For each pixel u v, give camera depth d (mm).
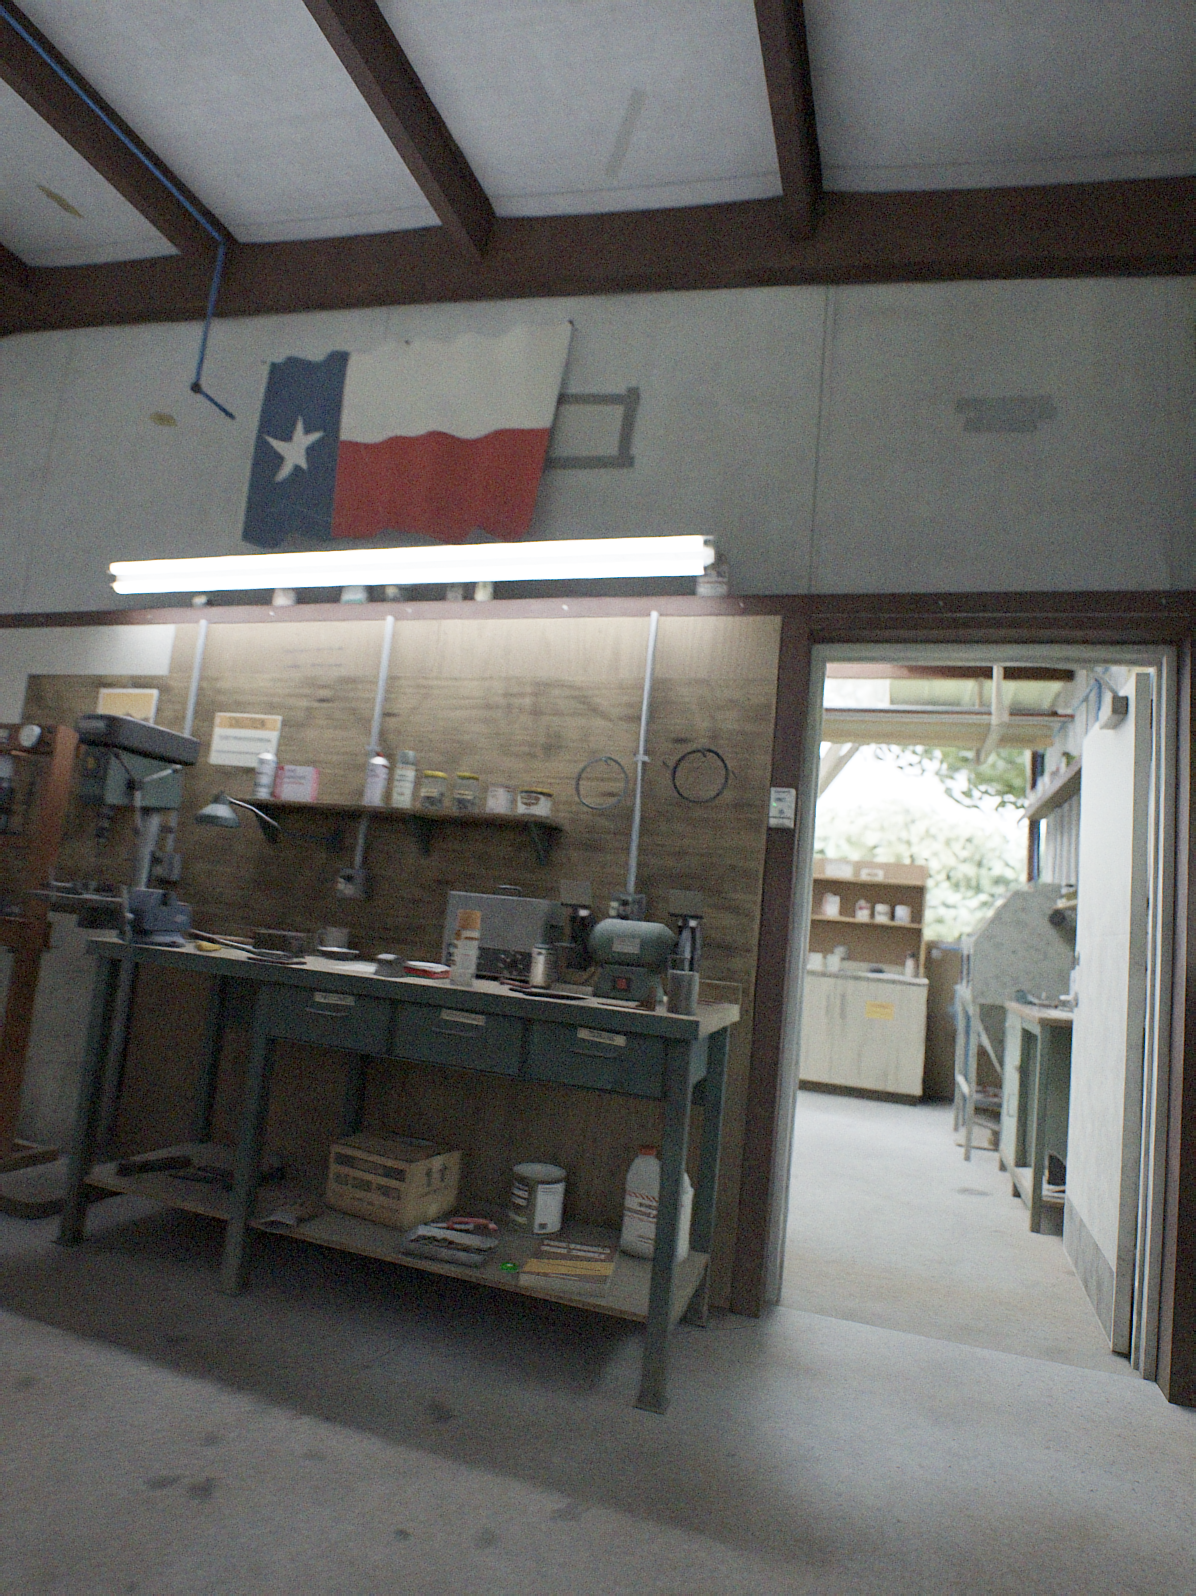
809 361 3232
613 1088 2202
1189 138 2686
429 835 3180
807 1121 5641
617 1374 2221
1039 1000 4922
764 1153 2693
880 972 7049
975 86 2652
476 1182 2953
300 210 3740
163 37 2955
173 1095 3364
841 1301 2811
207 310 3861
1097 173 2876
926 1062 7016
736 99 2873
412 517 3522
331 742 3374
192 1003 3397
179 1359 2068
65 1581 1354
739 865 2844
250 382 4044
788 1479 1836
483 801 3147
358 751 3332
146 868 3310
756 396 3275
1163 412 2847
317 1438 1821
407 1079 3082
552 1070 2256
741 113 2925
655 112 2966
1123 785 2903
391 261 3756
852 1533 1675
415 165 3152
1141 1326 2469
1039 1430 2109
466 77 2955
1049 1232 3724
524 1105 2942
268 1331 2255
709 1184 2603
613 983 2500
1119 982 2803
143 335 4304
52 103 3139
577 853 3014
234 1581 1402
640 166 3215
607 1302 2175
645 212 3413
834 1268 3101
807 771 2947
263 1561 1454
